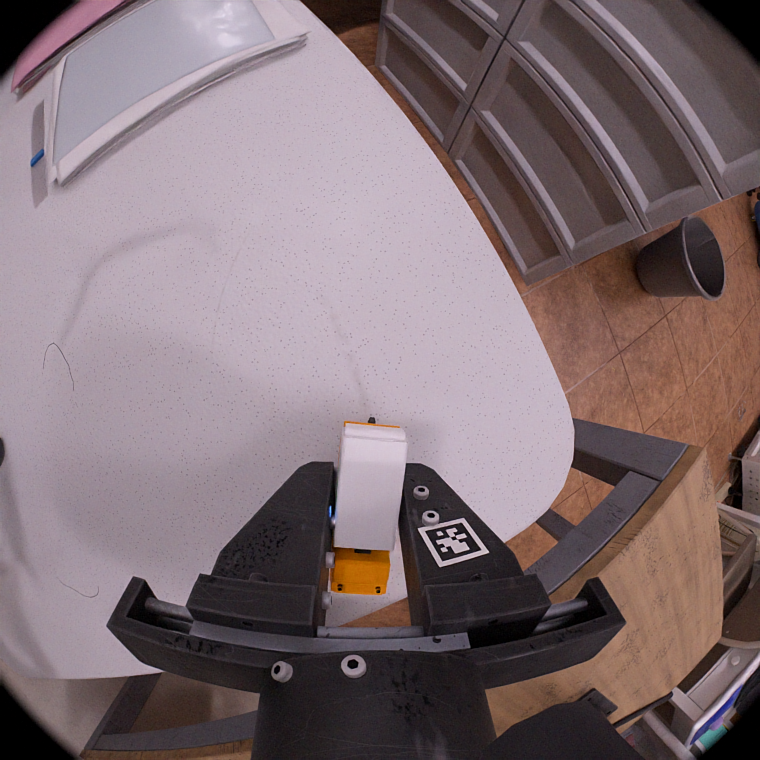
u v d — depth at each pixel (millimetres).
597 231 578
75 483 144
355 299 158
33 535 138
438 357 163
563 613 78
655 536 153
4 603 130
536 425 170
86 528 145
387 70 843
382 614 929
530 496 171
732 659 377
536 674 70
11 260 130
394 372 161
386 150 157
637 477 192
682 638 169
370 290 159
